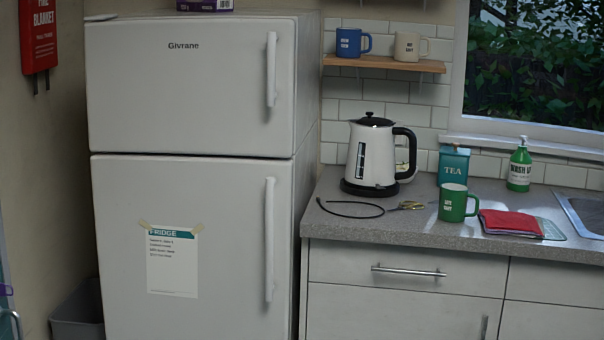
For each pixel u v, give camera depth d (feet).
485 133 7.713
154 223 6.404
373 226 6.174
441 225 6.253
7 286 3.487
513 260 6.174
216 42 5.540
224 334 6.833
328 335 6.837
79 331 7.492
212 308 6.722
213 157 6.068
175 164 6.106
